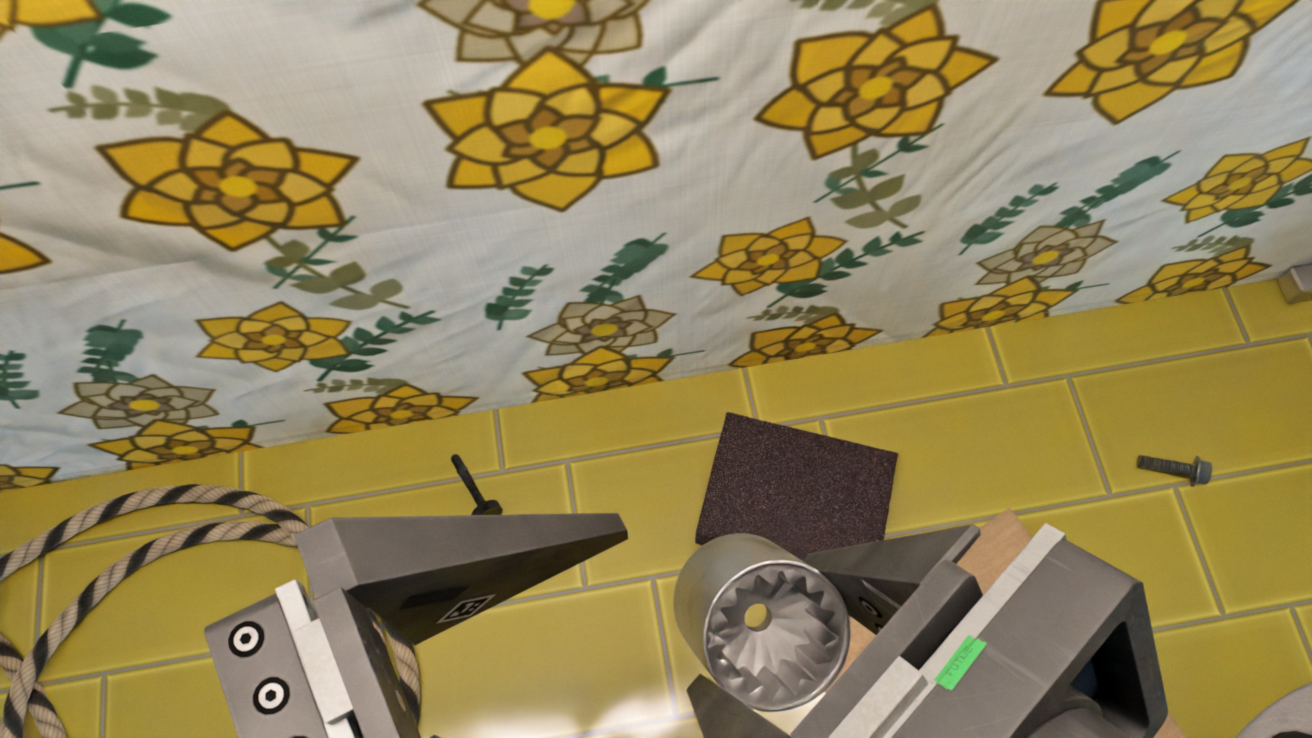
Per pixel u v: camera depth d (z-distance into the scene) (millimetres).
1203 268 613
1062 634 210
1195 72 422
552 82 360
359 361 534
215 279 439
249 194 389
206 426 576
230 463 615
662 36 348
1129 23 385
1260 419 613
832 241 503
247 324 479
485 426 621
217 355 502
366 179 393
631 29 342
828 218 481
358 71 339
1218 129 468
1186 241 574
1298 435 609
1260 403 617
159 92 332
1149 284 622
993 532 586
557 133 387
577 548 308
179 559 593
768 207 463
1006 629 215
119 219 389
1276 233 585
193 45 316
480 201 419
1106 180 493
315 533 251
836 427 616
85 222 387
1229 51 413
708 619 293
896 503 598
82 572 591
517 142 388
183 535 588
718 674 295
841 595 303
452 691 562
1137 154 476
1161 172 496
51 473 599
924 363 631
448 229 434
